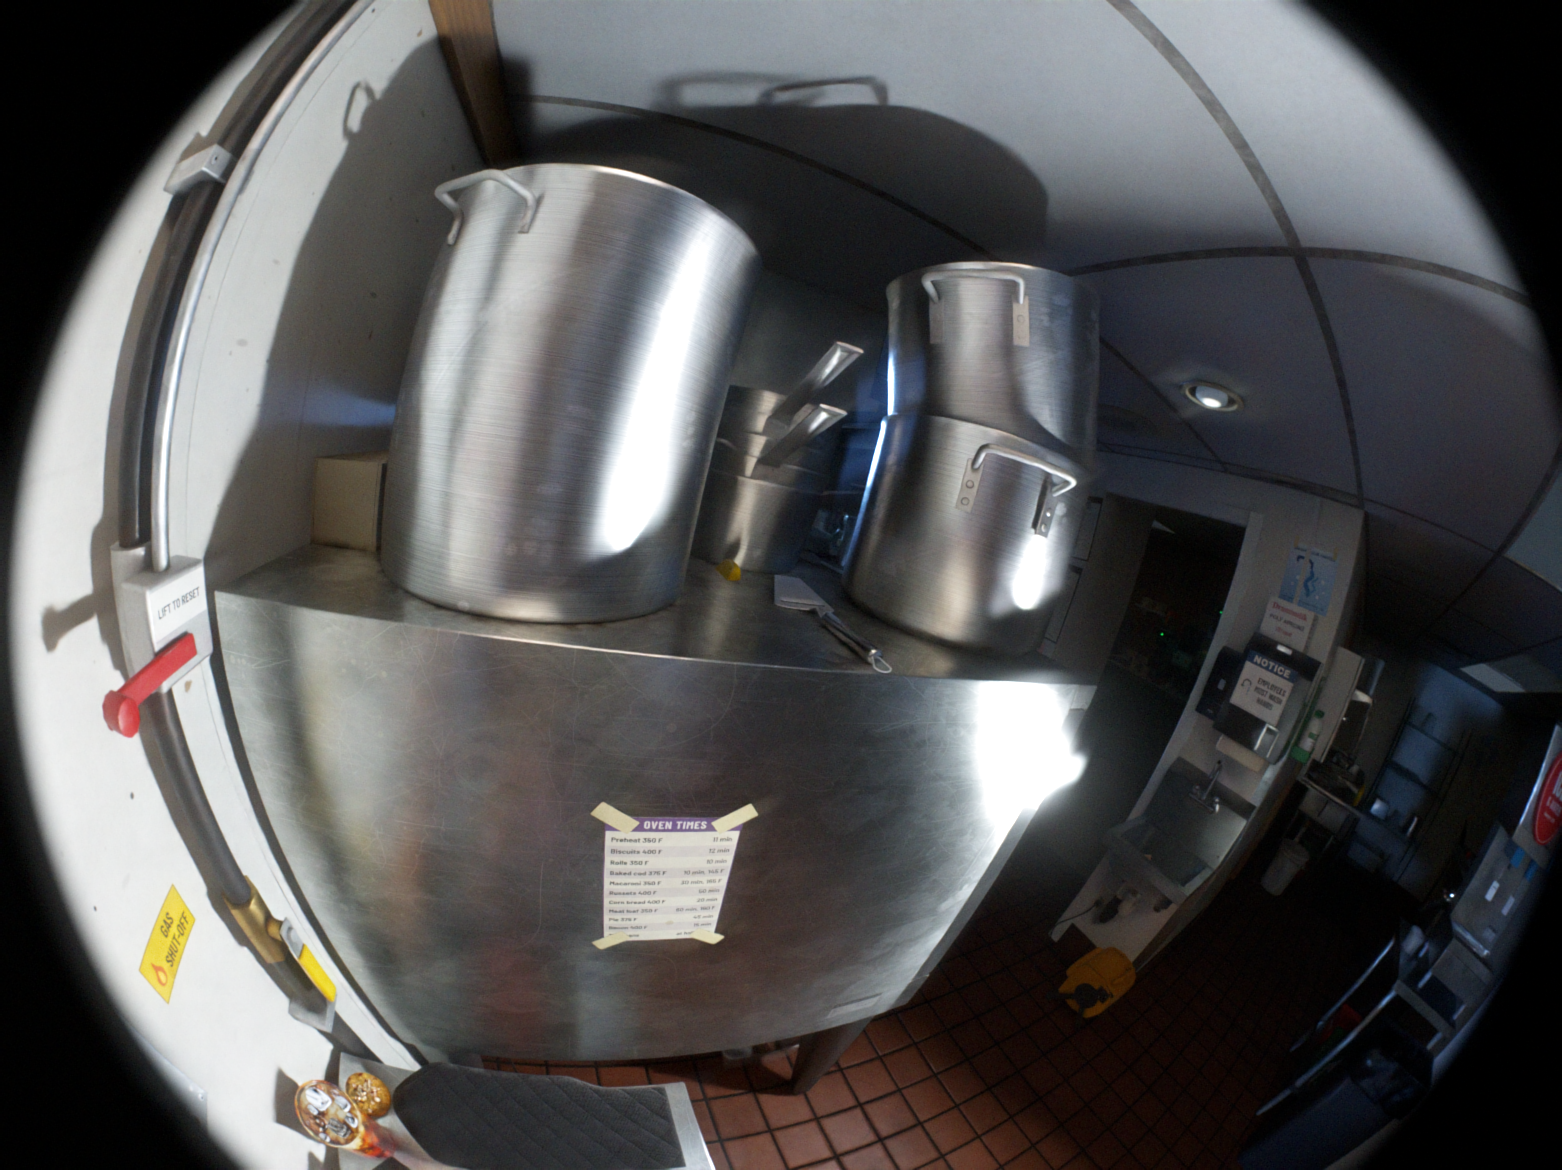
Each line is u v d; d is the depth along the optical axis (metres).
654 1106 0.378
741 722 0.426
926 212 0.687
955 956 1.677
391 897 0.343
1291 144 0.135
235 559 0.245
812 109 0.451
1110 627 2.474
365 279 0.338
